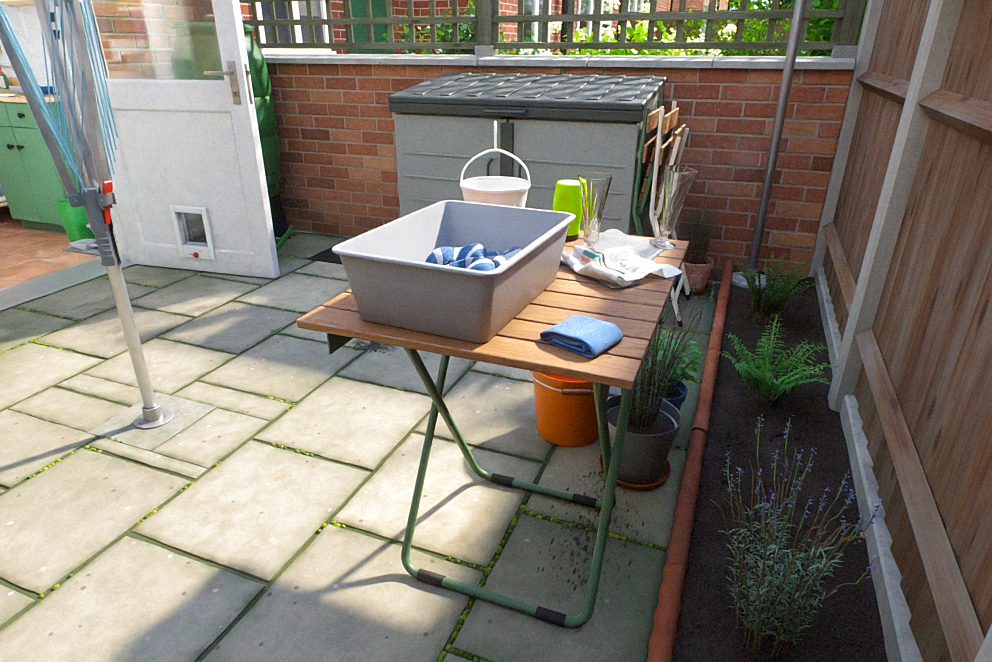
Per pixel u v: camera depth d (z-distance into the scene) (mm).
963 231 1249
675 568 1340
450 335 1003
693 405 2197
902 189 1703
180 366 2467
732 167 3087
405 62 3471
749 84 2922
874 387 1599
